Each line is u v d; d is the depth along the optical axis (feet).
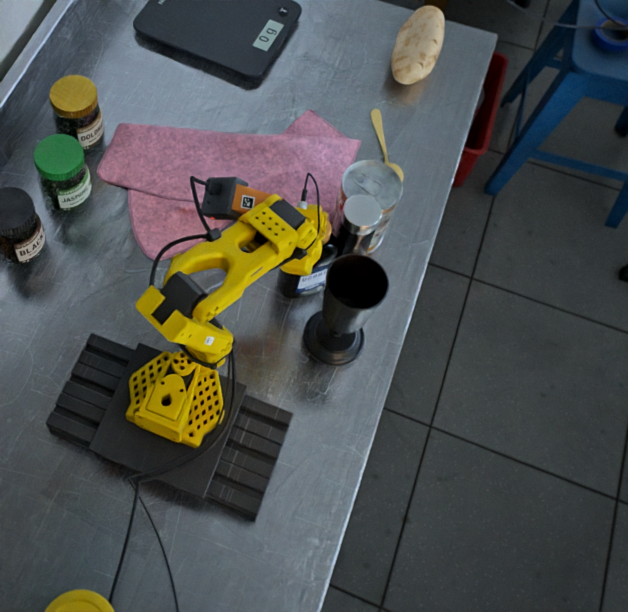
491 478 5.702
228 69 3.919
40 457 3.046
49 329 3.306
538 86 7.449
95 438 2.922
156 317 2.336
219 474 2.873
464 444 5.825
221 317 3.318
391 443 5.838
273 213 2.515
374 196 3.191
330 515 2.922
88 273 3.431
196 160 3.689
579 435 5.841
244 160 3.681
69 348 3.263
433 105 3.842
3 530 2.918
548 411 5.933
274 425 2.976
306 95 3.887
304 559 2.850
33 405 3.148
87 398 3.017
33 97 3.750
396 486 5.687
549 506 5.600
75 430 2.958
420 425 5.899
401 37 3.860
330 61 3.991
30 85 3.677
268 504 2.946
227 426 2.876
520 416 5.919
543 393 6.001
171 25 4.050
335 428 3.080
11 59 3.704
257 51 3.954
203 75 3.961
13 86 3.529
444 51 4.009
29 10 3.704
